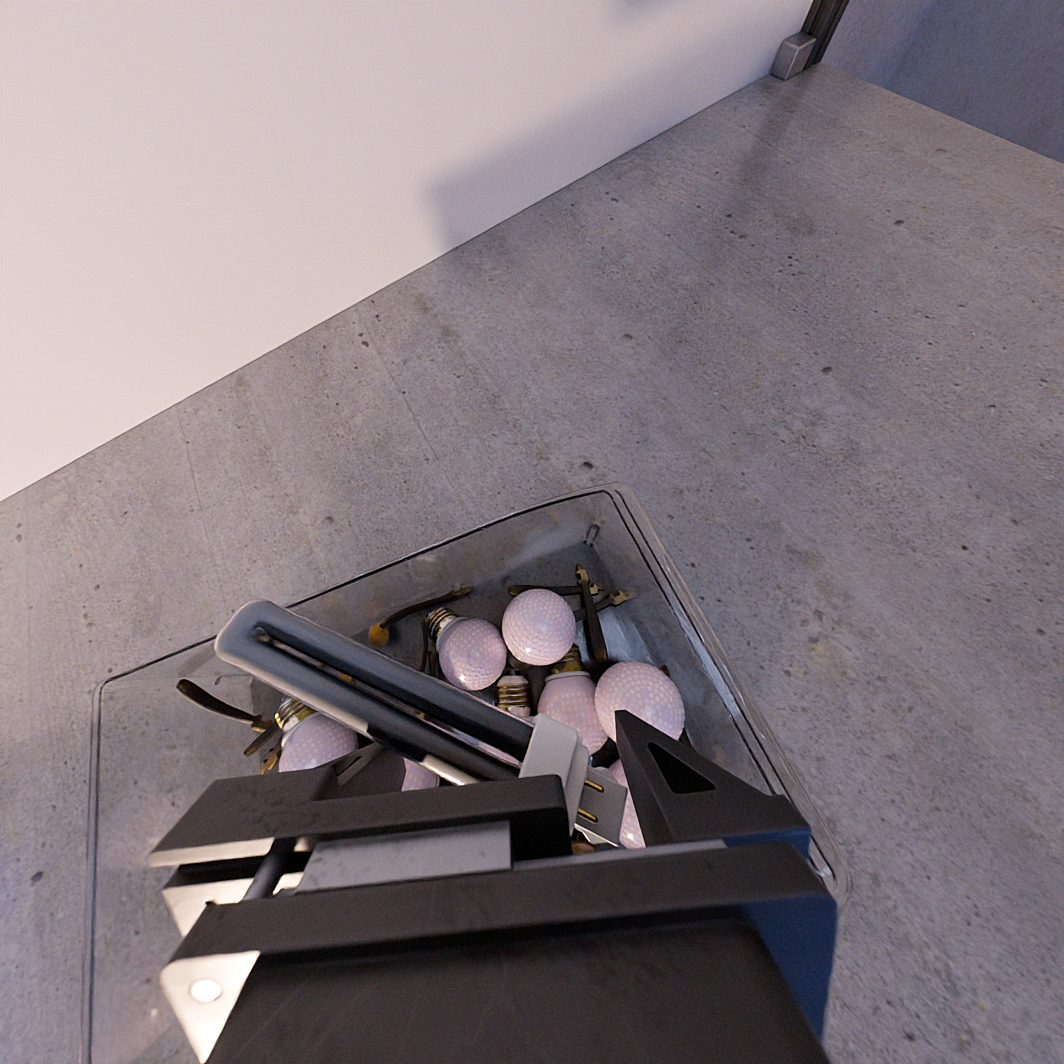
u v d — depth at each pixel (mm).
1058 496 257
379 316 401
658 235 389
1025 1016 182
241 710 255
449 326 383
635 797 111
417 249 401
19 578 347
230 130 265
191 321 344
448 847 65
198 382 391
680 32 368
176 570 328
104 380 345
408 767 207
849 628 247
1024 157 361
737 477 291
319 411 368
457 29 285
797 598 257
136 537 345
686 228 387
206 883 72
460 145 346
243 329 373
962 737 221
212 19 226
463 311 388
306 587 307
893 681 234
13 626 330
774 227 372
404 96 299
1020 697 223
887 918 199
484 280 399
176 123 250
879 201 366
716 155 418
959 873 202
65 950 243
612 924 51
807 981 55
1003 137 632
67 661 312
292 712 241
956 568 251
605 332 355
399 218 368
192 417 387
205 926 56
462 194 381
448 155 347
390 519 318
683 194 404
